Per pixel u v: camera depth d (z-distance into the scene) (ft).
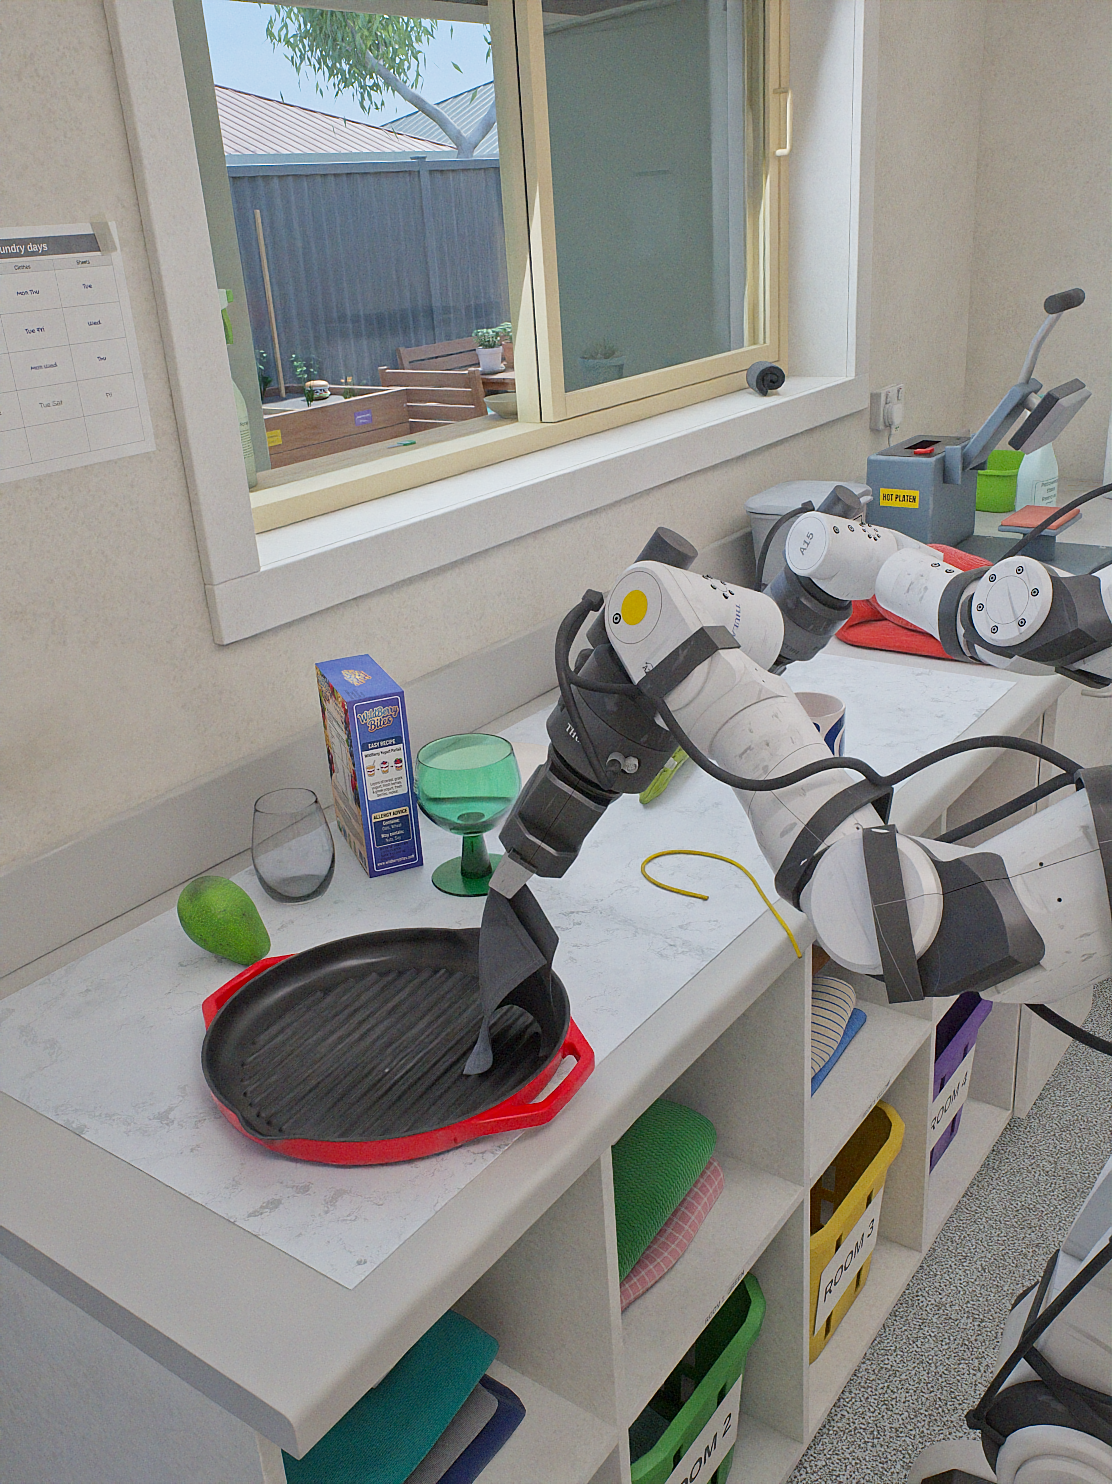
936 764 5.180
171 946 4.244
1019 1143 7.498
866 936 2.323
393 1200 3.089
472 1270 2.963
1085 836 2.158
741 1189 4.899
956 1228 6.927
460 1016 3.719
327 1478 3.596
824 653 6.486
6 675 4.038
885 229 8.414
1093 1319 3.295
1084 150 8.987
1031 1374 3.441
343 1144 3.130
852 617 6.523
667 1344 4.267
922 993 2.265
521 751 5.449
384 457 6.523
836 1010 5.573
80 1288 2.955
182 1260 2.962
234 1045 3.660
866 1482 5.626
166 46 4.044
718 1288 4.468
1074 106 8.936
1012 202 9.359
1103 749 7.170
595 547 6.443
